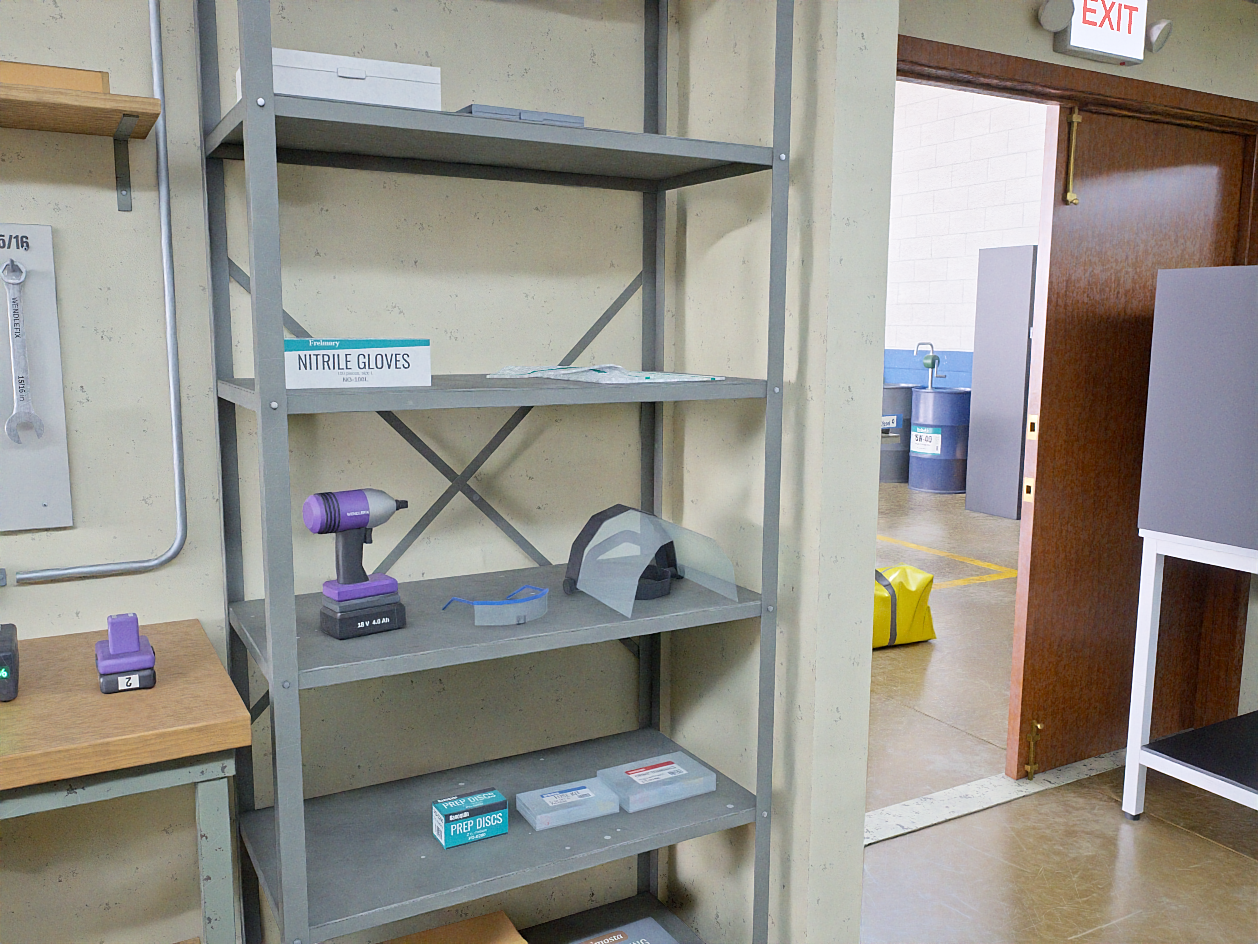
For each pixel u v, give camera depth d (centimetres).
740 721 221.0
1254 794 271.3
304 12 186.7
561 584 206.0
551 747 228.5
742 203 208.2
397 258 200.7
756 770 217.1
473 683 220.3
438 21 198.6
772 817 213.2
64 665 164.0
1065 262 307.1
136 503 183.7
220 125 162.0
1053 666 328.8
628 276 225.8
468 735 221.4
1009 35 271.3
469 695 220.3
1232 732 309.4
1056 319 308.5
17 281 166.5
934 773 334.4
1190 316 276.0
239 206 185.6
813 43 186.5
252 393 153.2
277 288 145.1
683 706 241.0
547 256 215.9
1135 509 338.8
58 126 165.4
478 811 185.9
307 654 161.5
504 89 206.7
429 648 164.9
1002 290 771.2
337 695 206.2
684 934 229.5
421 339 166.1
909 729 370.8
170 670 161.9
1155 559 291.2
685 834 193.5
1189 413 278.0
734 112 208.5
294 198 190.0
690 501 232.5
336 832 189.8
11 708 145.6
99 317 177.1
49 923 185.7
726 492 219.9
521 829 191.4
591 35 214.2
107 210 175.6
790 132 193.7
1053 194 301.0
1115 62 289.9
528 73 208.7
